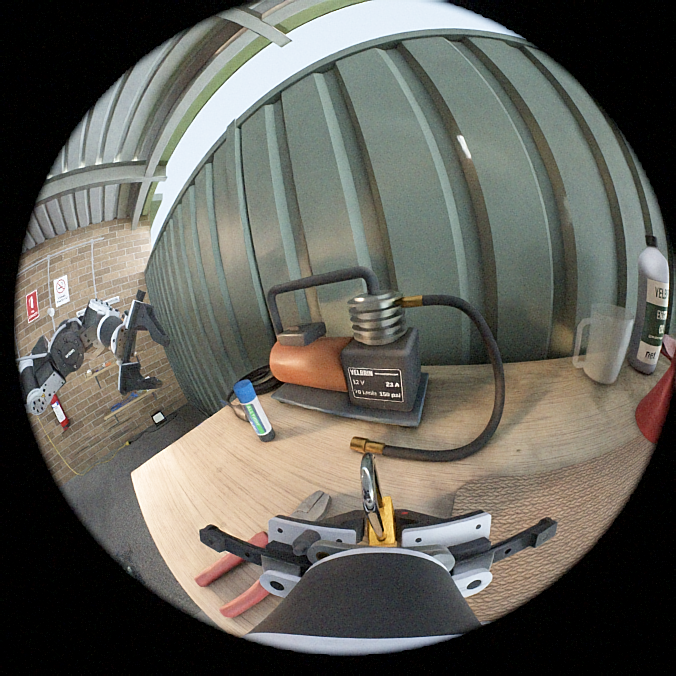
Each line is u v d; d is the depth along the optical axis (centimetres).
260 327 60.2
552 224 21.5
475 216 29.3
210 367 100.5
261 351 66.9
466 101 17.8
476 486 11.4
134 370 18.2
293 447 22.1
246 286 57.6
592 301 18.9
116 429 95.2
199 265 74.7
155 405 153.6
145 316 18.5
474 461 14.3
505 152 19.8
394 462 17.5
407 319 40.1
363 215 39.1
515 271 27.2
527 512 6.1
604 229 12.4
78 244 59.1
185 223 71.9
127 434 106.9
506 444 14.3
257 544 8.1
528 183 20.1
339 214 39.2
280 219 46.6
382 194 33.9
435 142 26.7
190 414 169.0
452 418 21.3
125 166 53.8
